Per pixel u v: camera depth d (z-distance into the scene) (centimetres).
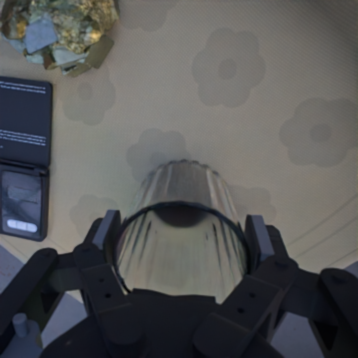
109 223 17.9
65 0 19.2
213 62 21.9
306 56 20.6
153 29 22.0
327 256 24.7
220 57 21.7
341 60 20.3
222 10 20.8
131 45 22.7
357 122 21.3
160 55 22.5
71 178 27.3
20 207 28.1
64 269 15.6
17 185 27.4
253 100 22.2
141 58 22.8
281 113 22.0
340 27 19.8
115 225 18.5
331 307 12.1
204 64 22.1
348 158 22.1
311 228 24.3
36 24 19.3
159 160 25.0
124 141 25.1
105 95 24.3
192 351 10.2
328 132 21.8
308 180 23.1
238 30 20.9
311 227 24.2
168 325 11.6
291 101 21.7
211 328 10.3
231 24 20.9
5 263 32.3
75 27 19.3
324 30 20.0
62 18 19.0
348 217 23.4
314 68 20.7
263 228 16.2
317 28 20.0
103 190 27.0
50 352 11.1
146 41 22.4
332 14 19.7
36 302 14.1
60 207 28.5
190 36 21.7
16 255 31.6
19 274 14.7
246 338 10.2
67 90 24.8
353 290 12.2
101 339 11.4
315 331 13.3
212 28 21.2
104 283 12.9
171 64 22.5
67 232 29.3
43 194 27.3
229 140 23.4
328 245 24.4
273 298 11.5
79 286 16.2
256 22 20.6
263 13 20.4
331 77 20.7
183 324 11.6
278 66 21.1
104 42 21.2
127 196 26.7
